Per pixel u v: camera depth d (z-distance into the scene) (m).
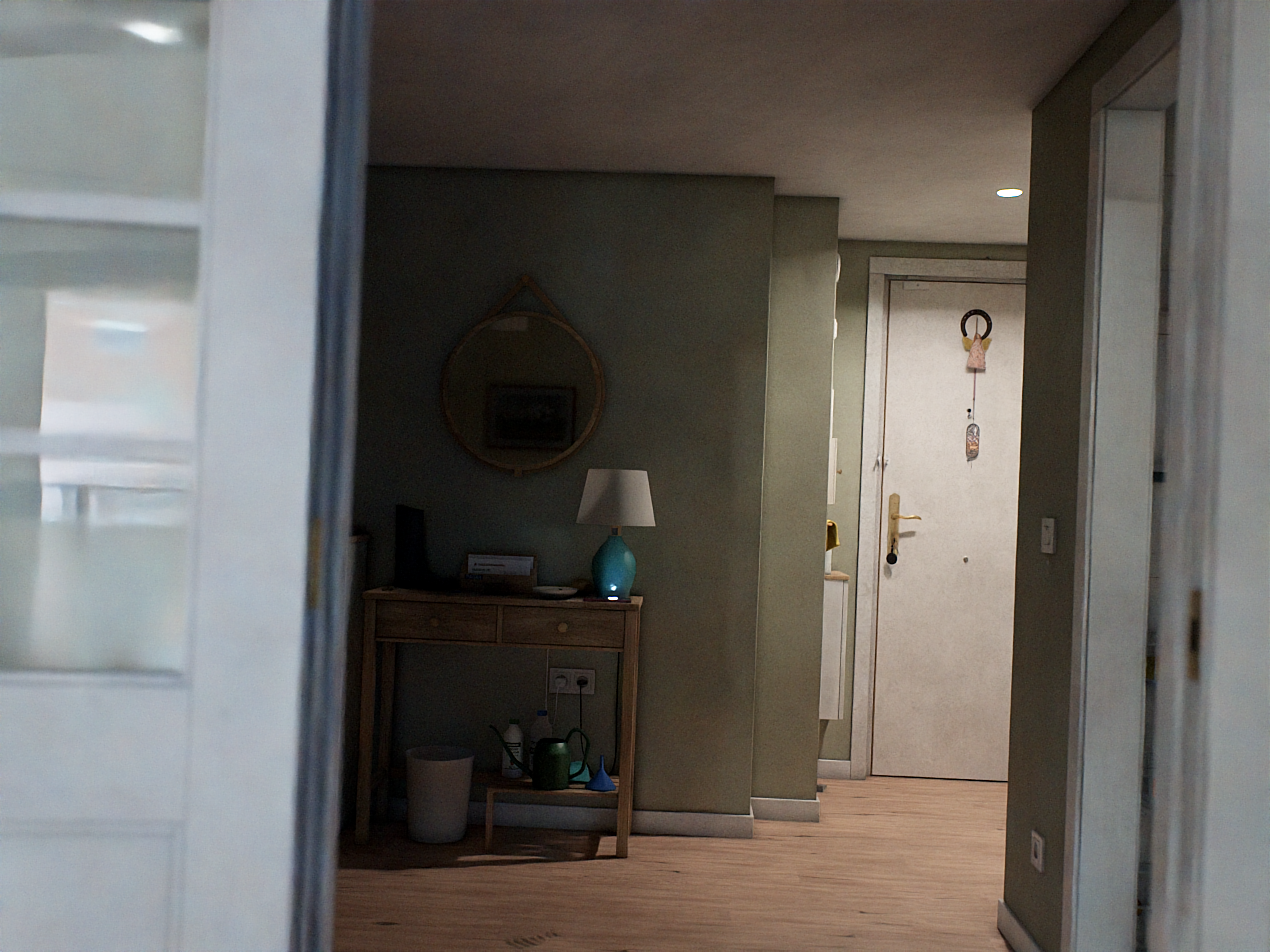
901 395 5.090
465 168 4.144
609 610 3.800
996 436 5.072
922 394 5.086
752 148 3.783
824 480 4.329
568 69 3.143
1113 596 2.693
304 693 1.337
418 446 4.140
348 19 1.377
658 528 4.102
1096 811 2.689
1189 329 1.350
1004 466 5.069
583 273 4.123
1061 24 2.727
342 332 1.391
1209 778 1.294
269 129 1.269
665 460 4.104
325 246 1.348
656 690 4.096
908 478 5.085
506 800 4.113
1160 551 3.175
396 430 4.143
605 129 3.647
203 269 1.264
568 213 4.127
